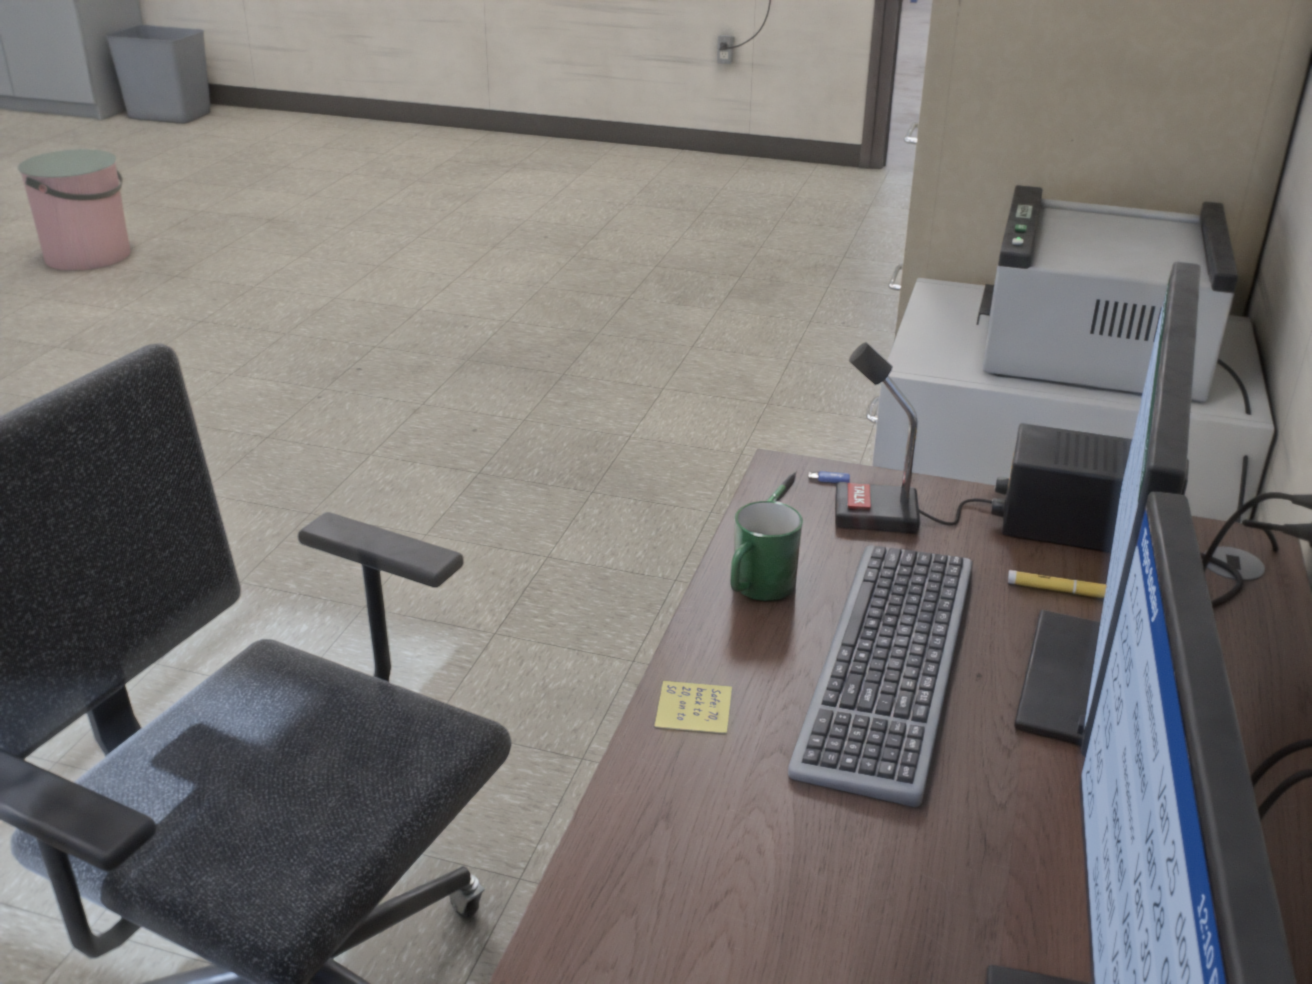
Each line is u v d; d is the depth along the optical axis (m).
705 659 1.484
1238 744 0.761
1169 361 1.215
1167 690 0.847
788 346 4.006
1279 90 2.300
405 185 5.318
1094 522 1.666
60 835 1.316
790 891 1.193
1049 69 2.394
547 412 3.610
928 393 2.190
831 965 1.122
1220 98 2.334
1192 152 2.392
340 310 4.205
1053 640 1.502
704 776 1.321
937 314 2.425
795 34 5.411
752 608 1.570
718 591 1.599
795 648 1.504
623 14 5.579
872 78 5.400
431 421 3.556
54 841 1.318
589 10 5.614
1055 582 1.599
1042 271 2.083
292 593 2.858
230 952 1.436
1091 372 2.141
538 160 5.634
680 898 1.184
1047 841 1.249
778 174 5.503
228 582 1.824
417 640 2.719
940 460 2.244
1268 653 1.505
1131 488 1.270
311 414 3.583
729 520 1.740
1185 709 0.794
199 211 5.018
